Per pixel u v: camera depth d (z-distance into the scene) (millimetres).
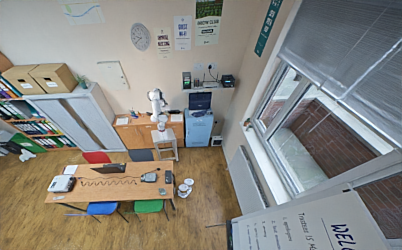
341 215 540
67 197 1680
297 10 1063
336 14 811
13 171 2915
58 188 1626
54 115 2238
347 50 771
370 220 463
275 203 1425
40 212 2374
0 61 1737
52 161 3033
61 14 1494
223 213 2241
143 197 1641
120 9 1474
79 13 1491
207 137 2816
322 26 897
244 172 1896
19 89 1867
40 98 1963
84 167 1937
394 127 627
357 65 733
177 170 2763
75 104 2076
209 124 2510
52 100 2011
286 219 780
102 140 2794
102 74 1970
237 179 2158
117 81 2059
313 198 670
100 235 2124
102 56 1833
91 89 1964
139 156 2096
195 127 2565
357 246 479
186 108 2545
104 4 1440
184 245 2001
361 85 725
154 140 2276
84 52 1790
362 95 719
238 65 1970
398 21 593
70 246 2053
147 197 1639
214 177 2636
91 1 1420
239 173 2054
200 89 2007
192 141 2913
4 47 1724
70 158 3063
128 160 2963
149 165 1912
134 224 2197
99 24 1569
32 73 1700
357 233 485
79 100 2022
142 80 2113
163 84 2175
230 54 1853
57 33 1625
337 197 565
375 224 458
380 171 751
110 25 1578
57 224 2245
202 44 1751
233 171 2292
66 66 1869
